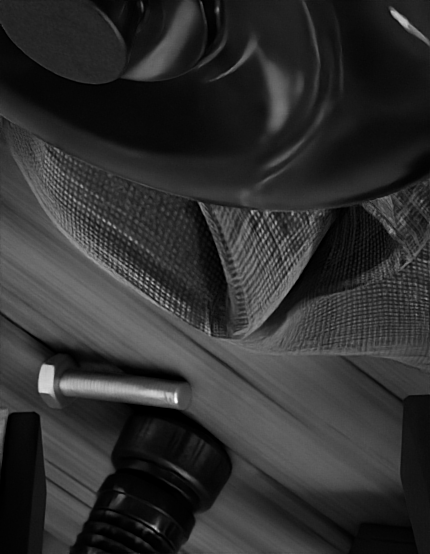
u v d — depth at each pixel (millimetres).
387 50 194
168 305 360
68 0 199
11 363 598
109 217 361
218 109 222
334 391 499
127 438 563
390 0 188
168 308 360
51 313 544
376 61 196
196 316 356
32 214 492
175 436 557
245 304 345
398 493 539
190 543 672
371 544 561
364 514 566
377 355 433
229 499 613
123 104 232
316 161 219
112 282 505
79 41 205
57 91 235
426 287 407
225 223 340
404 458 100
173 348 524
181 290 358
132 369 552
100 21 200
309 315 408
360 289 410
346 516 575
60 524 729
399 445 509
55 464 666
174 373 540
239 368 515
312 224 374
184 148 231
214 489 563
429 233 360
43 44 210
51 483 688
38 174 371
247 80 215
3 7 207
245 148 224
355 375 484
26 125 246
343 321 416
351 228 373
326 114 208
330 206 235
